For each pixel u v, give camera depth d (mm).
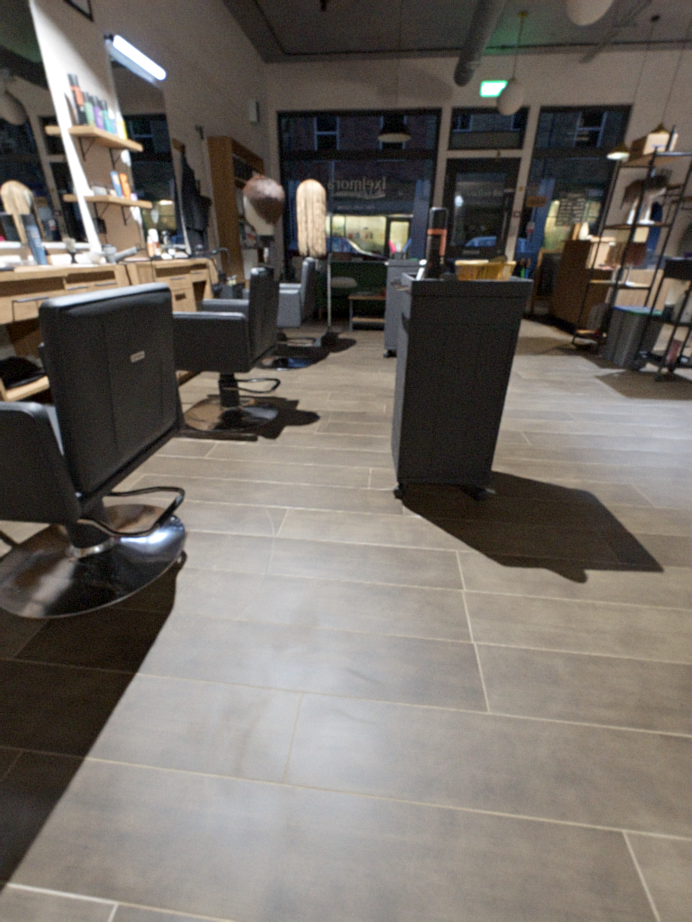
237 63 4702
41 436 860
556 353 4223
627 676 1025
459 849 727
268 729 905
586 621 1176
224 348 2095
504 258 1368
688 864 712
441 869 703
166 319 1192
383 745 878
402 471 1655
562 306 5783
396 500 1732
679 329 5588
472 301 1351
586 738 894
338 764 845
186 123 3659
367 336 4942
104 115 2513
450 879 692
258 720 922
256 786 809
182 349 2116
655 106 5415
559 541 1498
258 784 812
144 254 3153
